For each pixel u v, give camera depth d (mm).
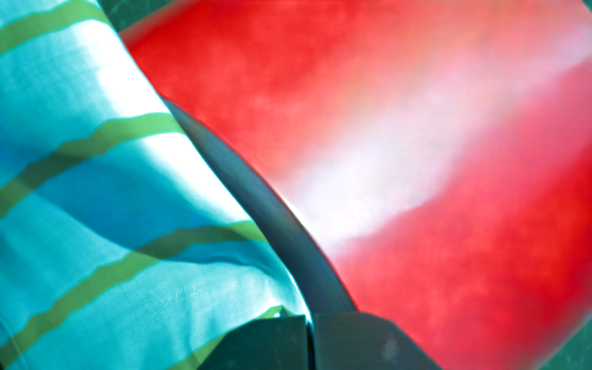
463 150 289
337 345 243
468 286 286
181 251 279
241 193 276
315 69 286
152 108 268
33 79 273
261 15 299
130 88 268
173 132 267
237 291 270
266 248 264
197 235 273
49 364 310
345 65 288
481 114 294
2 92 278
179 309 279
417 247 278
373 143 280
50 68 271
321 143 275
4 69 276
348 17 298
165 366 279
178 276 281
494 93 298
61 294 302
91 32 271
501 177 293
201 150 279
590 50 315
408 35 297
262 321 255
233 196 279
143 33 304
